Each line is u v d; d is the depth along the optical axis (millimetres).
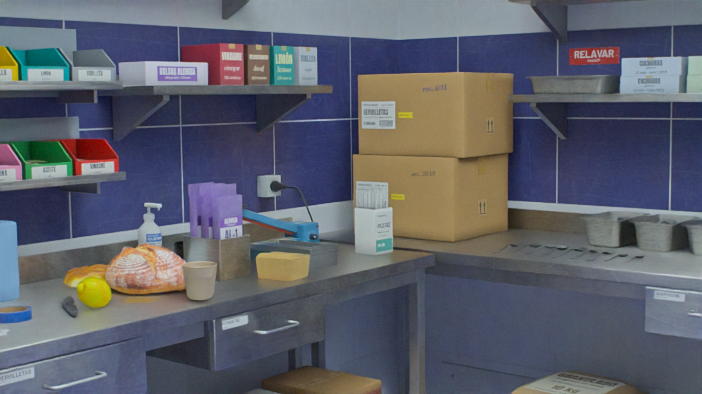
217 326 2583
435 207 3627
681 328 2884
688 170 3545
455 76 3551
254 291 2724
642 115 3636
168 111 3325
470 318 4174
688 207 3556
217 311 2580
